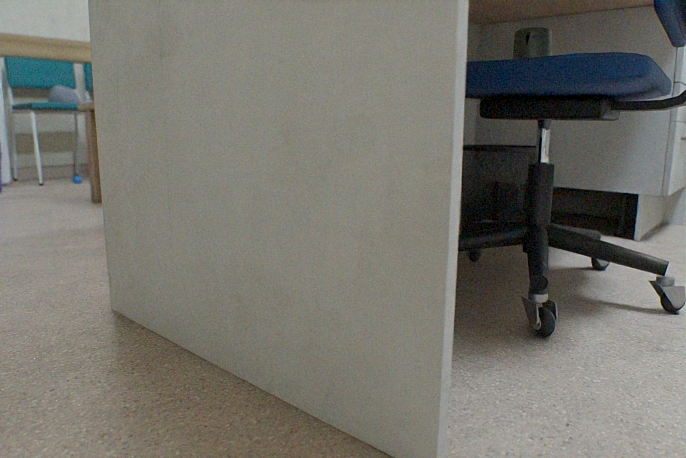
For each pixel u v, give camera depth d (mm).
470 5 1507
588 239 995
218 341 712
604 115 882
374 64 469
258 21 566
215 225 676
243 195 627
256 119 591
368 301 515
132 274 864
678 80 1419
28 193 2603
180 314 773
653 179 1497
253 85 586
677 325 875
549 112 930
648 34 1450
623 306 974
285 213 580
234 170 632
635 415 596
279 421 587
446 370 474
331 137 517
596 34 1544
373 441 539
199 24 639
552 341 813
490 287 1093
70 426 567
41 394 635
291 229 577
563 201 2092
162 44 703
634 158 1524
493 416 599
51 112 3023
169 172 736
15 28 3157
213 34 623
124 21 766
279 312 612
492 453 529
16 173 3222
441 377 469
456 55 415
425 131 444
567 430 568
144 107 759
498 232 1053
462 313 938
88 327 856
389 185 478
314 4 507
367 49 472
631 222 1876
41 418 581
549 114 931
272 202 592
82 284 1091
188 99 678
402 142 461
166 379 682
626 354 763
